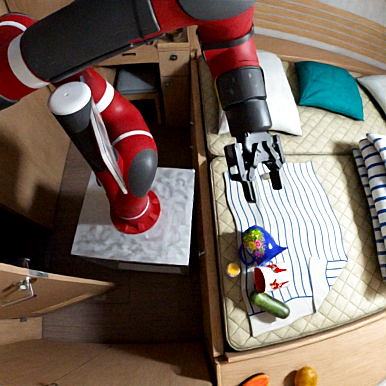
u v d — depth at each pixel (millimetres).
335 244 822
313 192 914
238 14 247
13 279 501
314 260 792
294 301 733
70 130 402
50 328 1246
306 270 779
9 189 1097
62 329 1251
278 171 416
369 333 694
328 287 744
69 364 756
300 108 1127
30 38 233
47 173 1494
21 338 1018
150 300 1366
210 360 862
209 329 852
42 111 1417
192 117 1440
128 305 1345
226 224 851
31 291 547
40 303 892
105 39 244
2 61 247
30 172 1297
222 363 658
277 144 421
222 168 950
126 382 624
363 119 1079
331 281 753
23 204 1217
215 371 647
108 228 883
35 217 1312
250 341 682
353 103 1054
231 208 869
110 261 1183
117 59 1284
